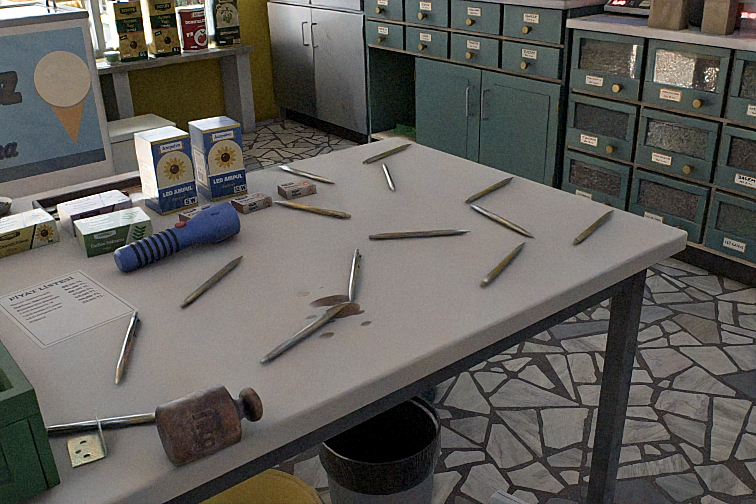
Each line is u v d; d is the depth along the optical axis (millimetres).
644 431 1794
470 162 1302
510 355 2120
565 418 1850
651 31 2388
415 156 1343
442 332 784
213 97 4364
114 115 3900
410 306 837
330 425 745
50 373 734
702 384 1961
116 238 994
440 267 926
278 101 4538
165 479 596
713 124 2330
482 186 1189
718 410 1858
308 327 785
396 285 885
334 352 755
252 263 953
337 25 3825
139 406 680
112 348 774
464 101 3203
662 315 2296
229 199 1169
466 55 3070
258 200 1118
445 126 3347
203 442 587
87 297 879
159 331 803
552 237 999
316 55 4060
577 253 951
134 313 828
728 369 2020
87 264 964
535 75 2876
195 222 980
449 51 3212
